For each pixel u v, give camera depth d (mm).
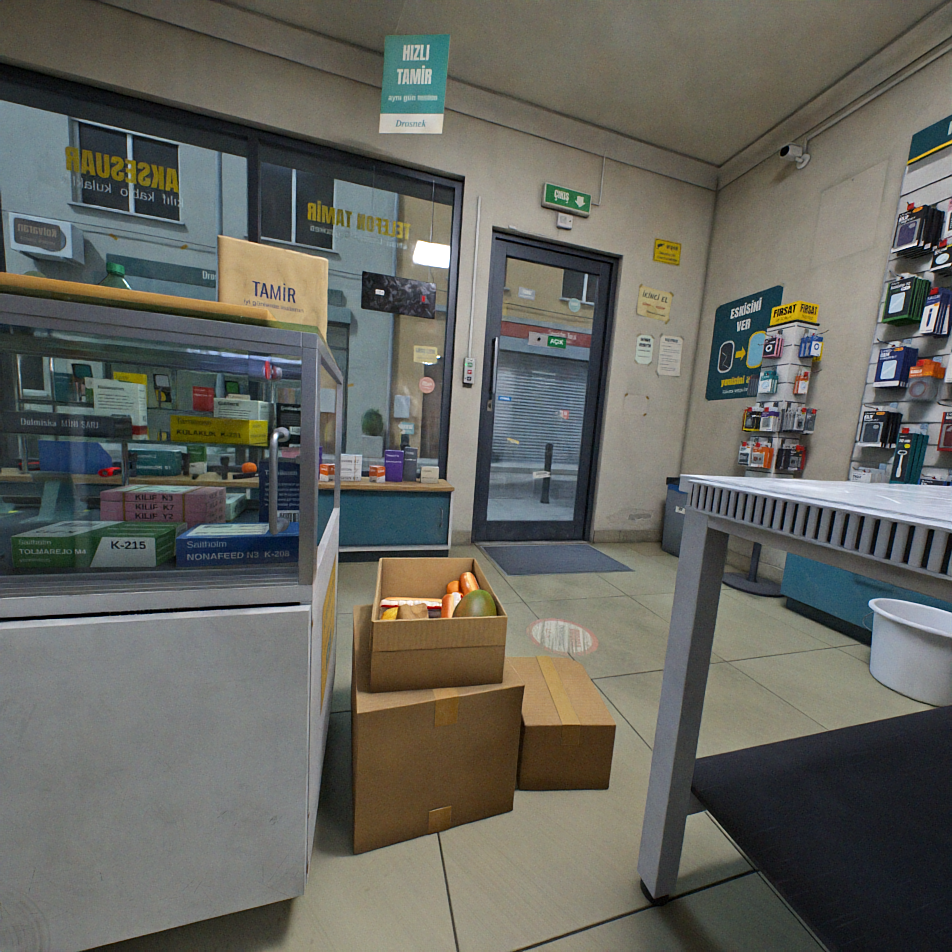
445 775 786
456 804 805
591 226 2716
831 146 2216
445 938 634
